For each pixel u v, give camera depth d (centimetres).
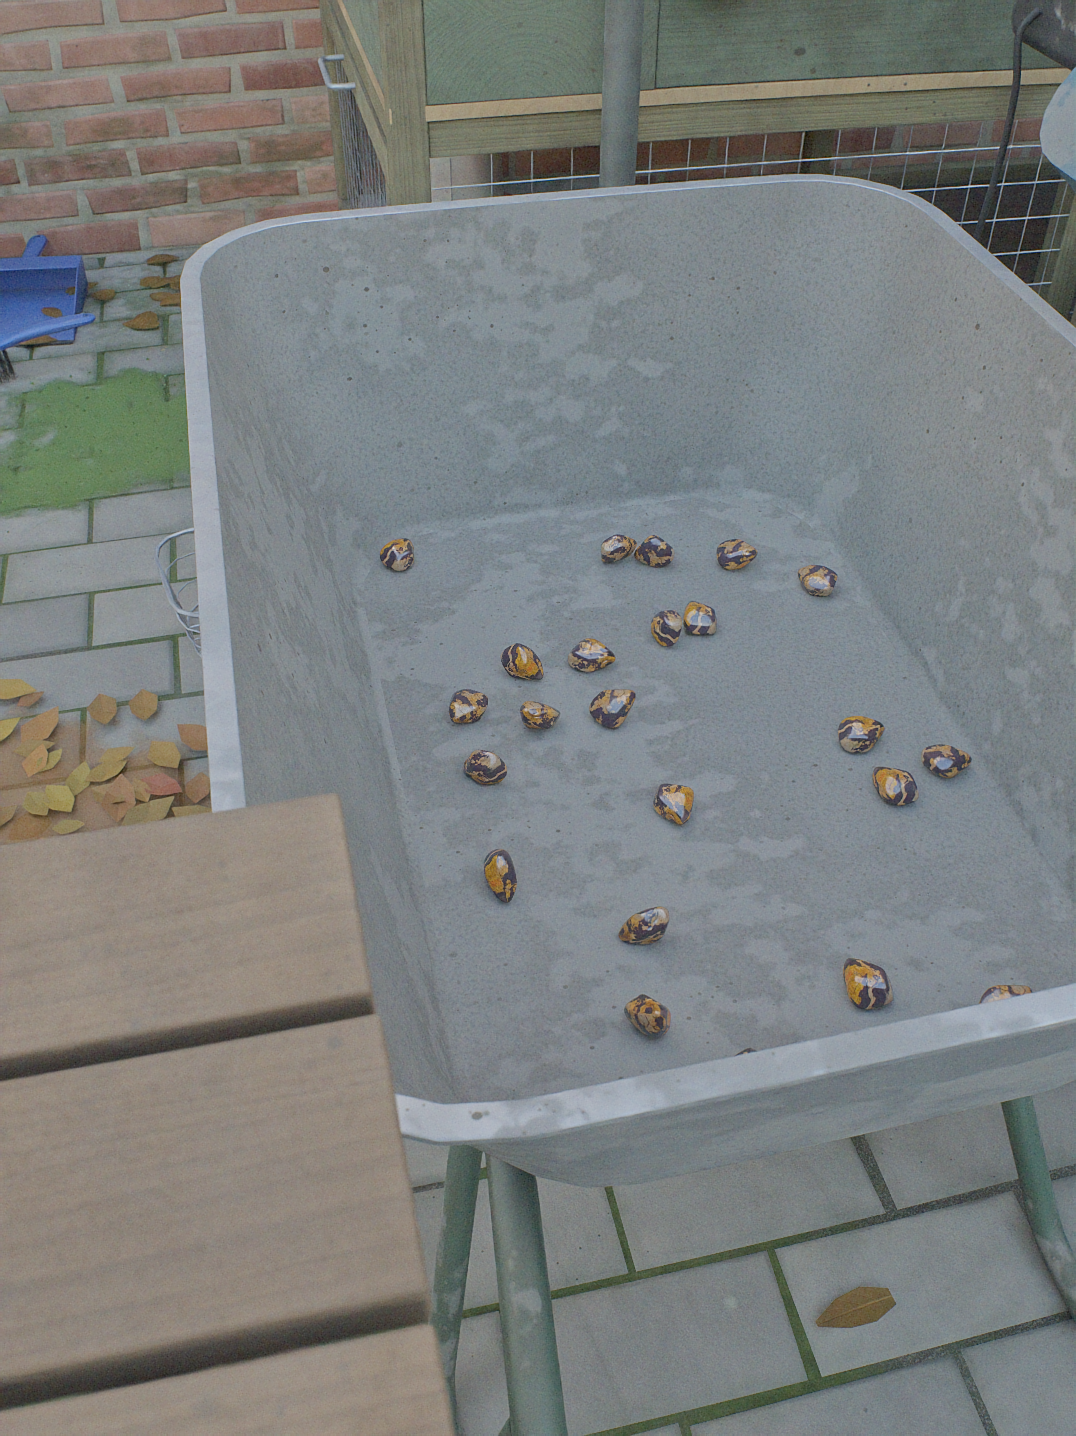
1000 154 119.8
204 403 83.9
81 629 161.6
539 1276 69.4
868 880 88.4
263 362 105.0
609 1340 99.2
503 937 84.8
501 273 110.5
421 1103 47.5
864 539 112.4
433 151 154.0
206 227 244.2
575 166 252.4
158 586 168.1
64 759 143.7
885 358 111.6
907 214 109.6
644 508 120.5
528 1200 72.4
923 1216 106.7
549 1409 64.2
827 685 102.8
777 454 120.7
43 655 158.7
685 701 101.3
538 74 150.3
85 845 39.0
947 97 163.4
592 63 150.8
